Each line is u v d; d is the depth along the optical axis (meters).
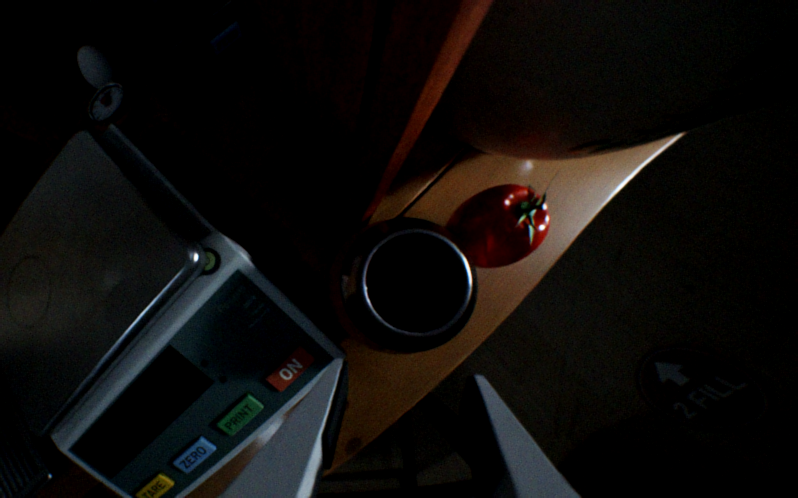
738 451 0.661
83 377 0.158
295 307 0.173
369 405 0.200
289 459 0.056
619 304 0.752
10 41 0.261
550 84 0.082
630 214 0.769
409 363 0.196
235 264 0.167
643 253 0.749
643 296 0.737
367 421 0.199
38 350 0.168
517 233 0.127
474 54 0.093
